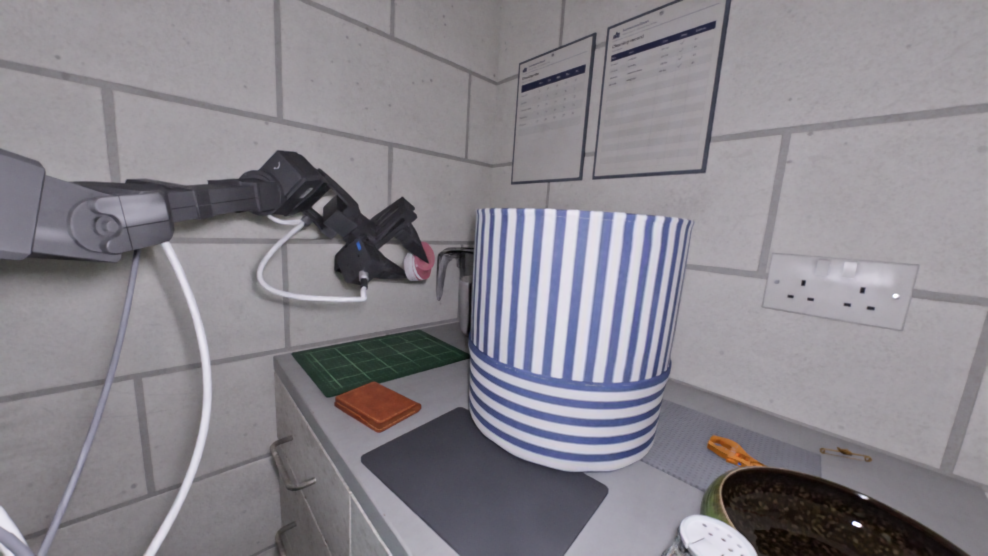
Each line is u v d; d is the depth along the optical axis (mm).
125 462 569
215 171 589
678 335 656
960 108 405
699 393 622
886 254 455
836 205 487
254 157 622
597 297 347
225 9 563
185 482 250
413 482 366
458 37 862
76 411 522
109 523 567
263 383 691
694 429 500
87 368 523
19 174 133
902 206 442
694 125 609
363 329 817
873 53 451
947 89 409
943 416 427
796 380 532
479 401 445
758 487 335
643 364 372
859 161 467
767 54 532
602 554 300
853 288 463
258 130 620
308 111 668
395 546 311
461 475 381
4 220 129
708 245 609
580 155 782
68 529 535
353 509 388
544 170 859
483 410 437
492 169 1002
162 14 516
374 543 348
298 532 615
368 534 359
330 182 451
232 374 653
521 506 343
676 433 487
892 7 436
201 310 606
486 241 412
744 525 312
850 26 465
